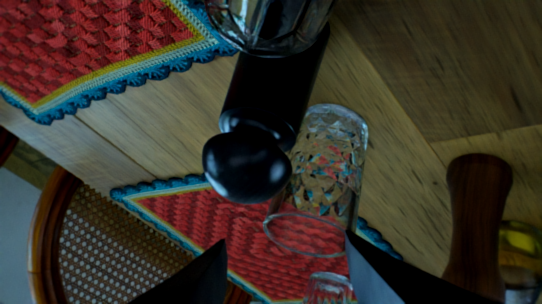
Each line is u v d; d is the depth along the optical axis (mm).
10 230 2579
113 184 741
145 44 486
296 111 373
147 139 625
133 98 565
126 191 737
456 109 465
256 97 363
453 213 499
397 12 397
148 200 746
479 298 156
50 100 596
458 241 476
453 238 485
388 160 549
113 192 762
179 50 481
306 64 389
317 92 490
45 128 659
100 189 764
